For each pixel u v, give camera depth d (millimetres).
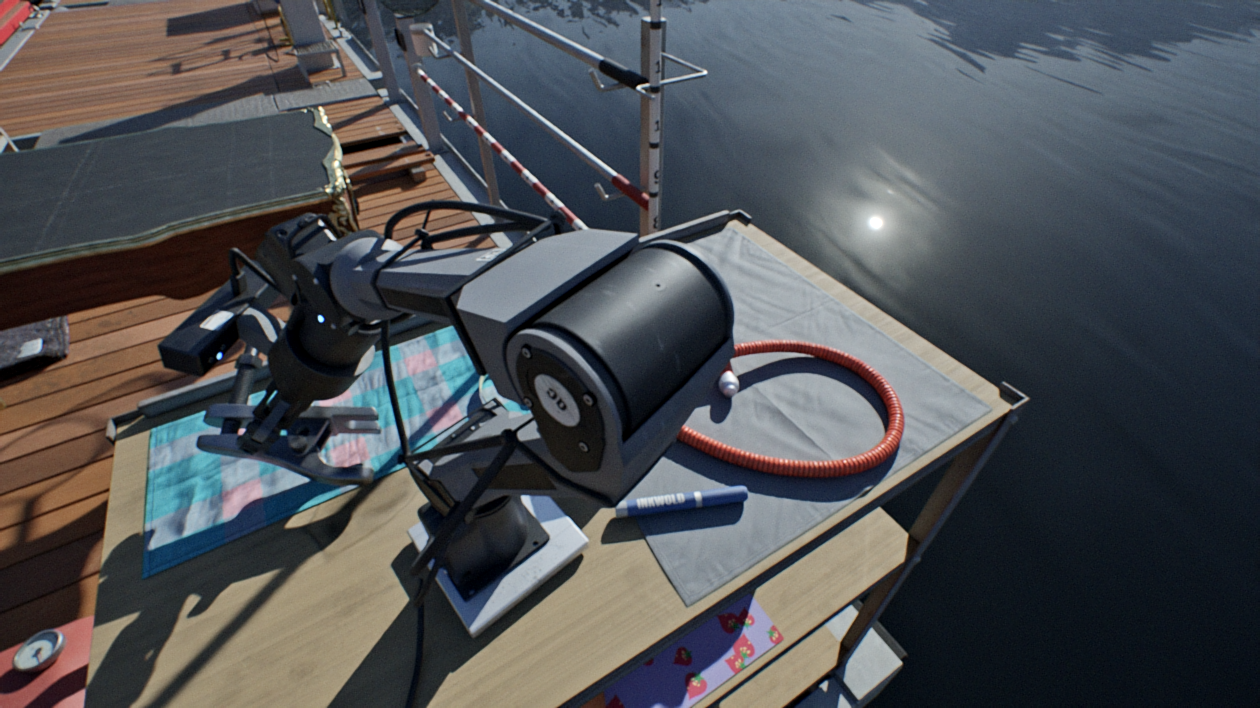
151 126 3839
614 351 197
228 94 4344
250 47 5367
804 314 826
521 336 205
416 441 656
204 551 556
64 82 4607
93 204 1361
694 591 522
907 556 922
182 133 1696
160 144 1635
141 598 523
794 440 652
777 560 545
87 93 4391
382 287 325
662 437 240
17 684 705
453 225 2816
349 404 701
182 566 546
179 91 4408
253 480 618
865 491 602
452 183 3156
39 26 6094
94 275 1286
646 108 1238
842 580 893
